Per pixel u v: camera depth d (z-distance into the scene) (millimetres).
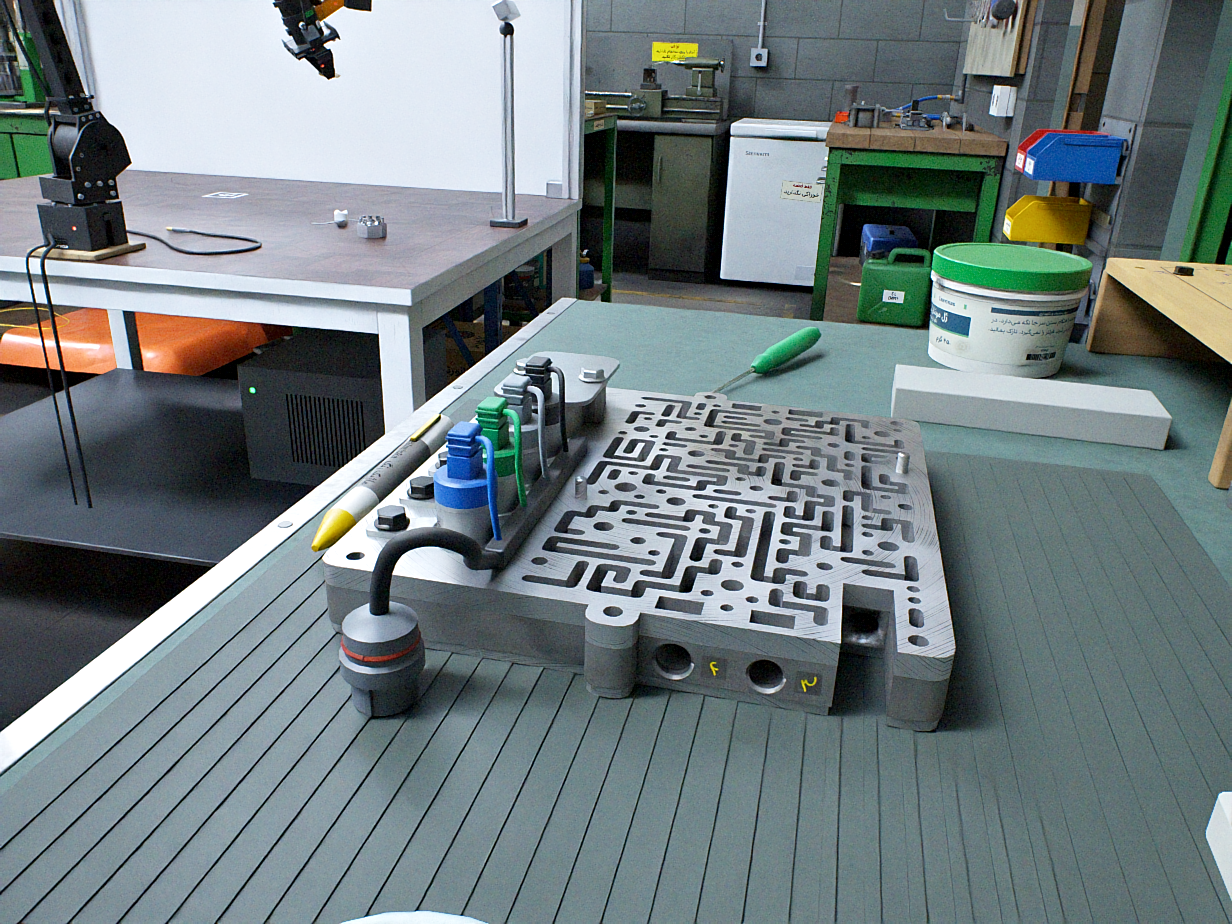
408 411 1432
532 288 3475
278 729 291
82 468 1538
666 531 359
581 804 266
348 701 305
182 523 1807
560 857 248
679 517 372
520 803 266
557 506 376
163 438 2191
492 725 296
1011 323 639
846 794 273
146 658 328
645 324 761
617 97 4885
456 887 239
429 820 259
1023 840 259
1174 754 294
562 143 2238
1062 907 239
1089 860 253
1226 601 382
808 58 4969
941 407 565
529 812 263
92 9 2348
